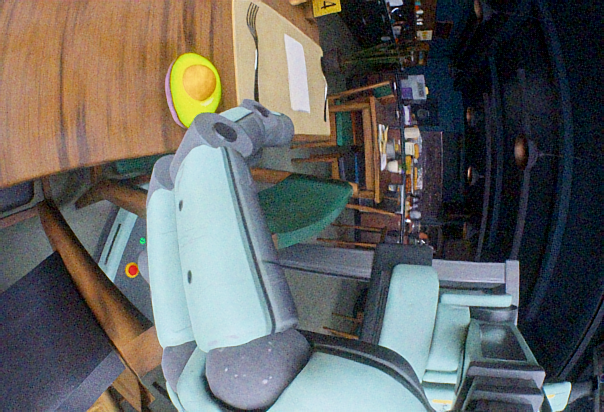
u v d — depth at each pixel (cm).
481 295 31.6
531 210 238.3
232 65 29.9
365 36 411.7
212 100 23.4
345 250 71.1
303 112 49.6
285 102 42.7
